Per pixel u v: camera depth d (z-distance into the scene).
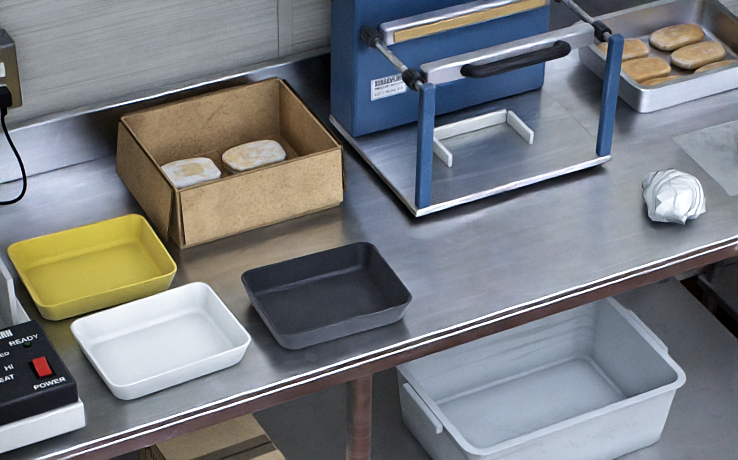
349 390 3.132
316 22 3.468
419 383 3.896
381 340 3.061
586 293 3.211
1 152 3.270
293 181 3.218
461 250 3.246
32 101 3.269
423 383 3.902
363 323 3.050
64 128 3.304
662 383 3.863
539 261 3.236
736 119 3.589
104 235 3.184
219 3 3.338
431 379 3.907
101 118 3.330
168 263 3.118
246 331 2.989
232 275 3.161
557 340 4.031
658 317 4.205
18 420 2.789
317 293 3.133
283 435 3.860
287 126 3.411
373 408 3.935
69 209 3.268
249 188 3.180
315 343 3.037
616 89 3.337
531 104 3.539
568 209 3.349
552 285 3.190
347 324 3.032
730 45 3.754
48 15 3.182
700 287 4.499
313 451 3.831
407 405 3.838
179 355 3.000
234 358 2.976
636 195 3.392
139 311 3.036
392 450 3.846
